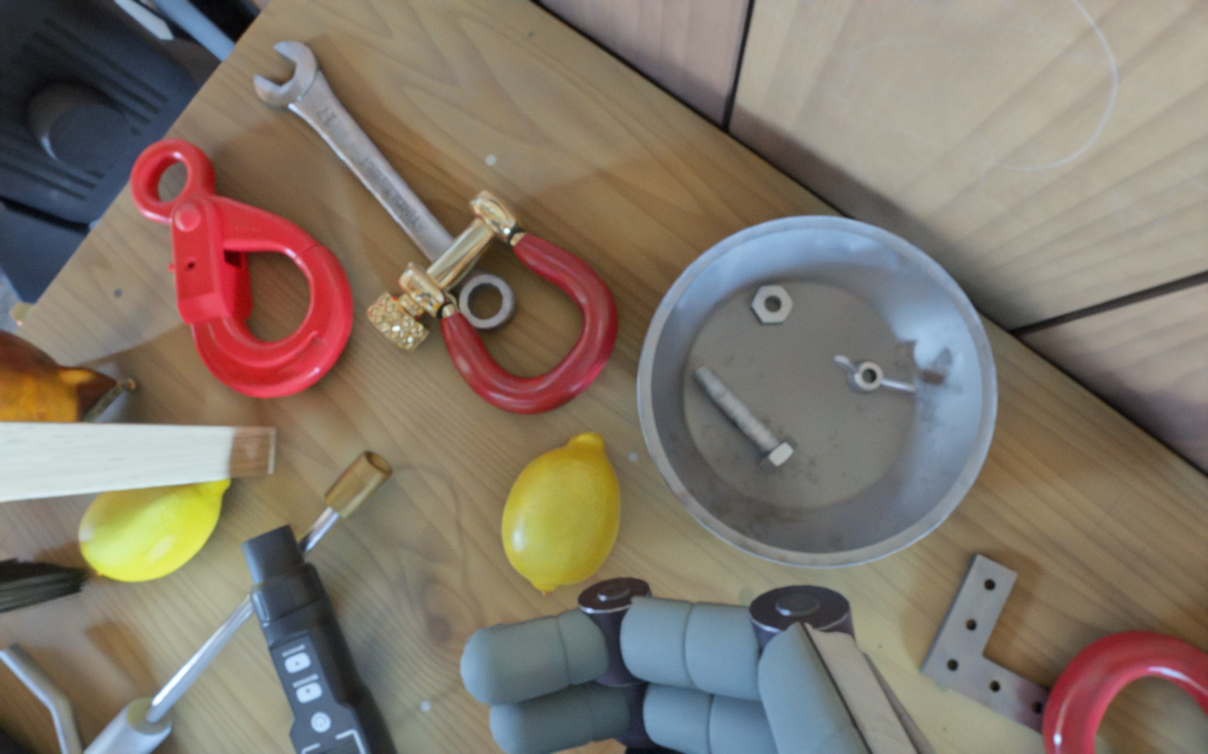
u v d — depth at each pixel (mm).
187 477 257
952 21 164
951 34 168
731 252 263
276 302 325
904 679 268
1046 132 173
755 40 229
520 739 104
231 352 302
